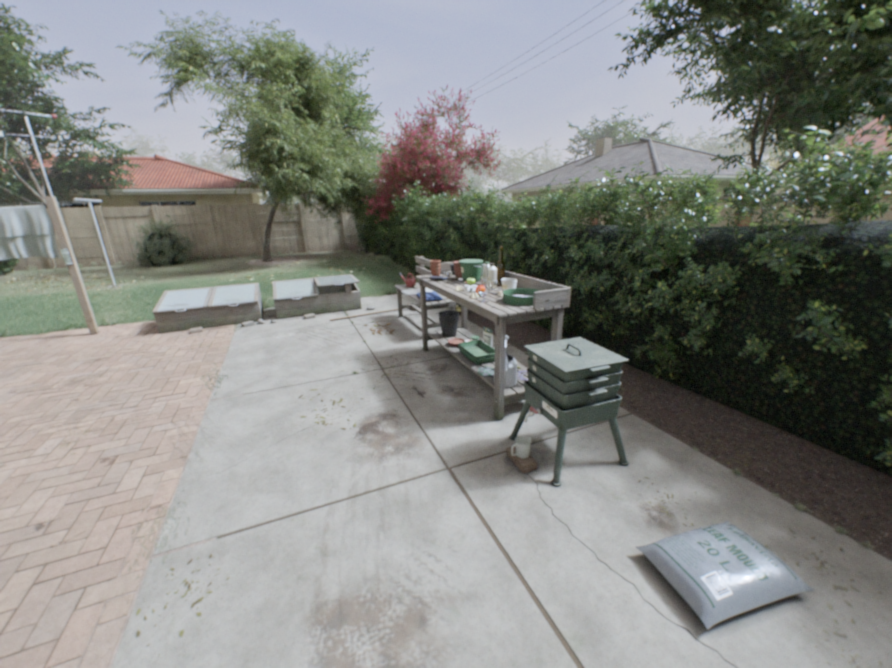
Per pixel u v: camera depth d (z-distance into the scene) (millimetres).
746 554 1529
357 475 2233
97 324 5430
